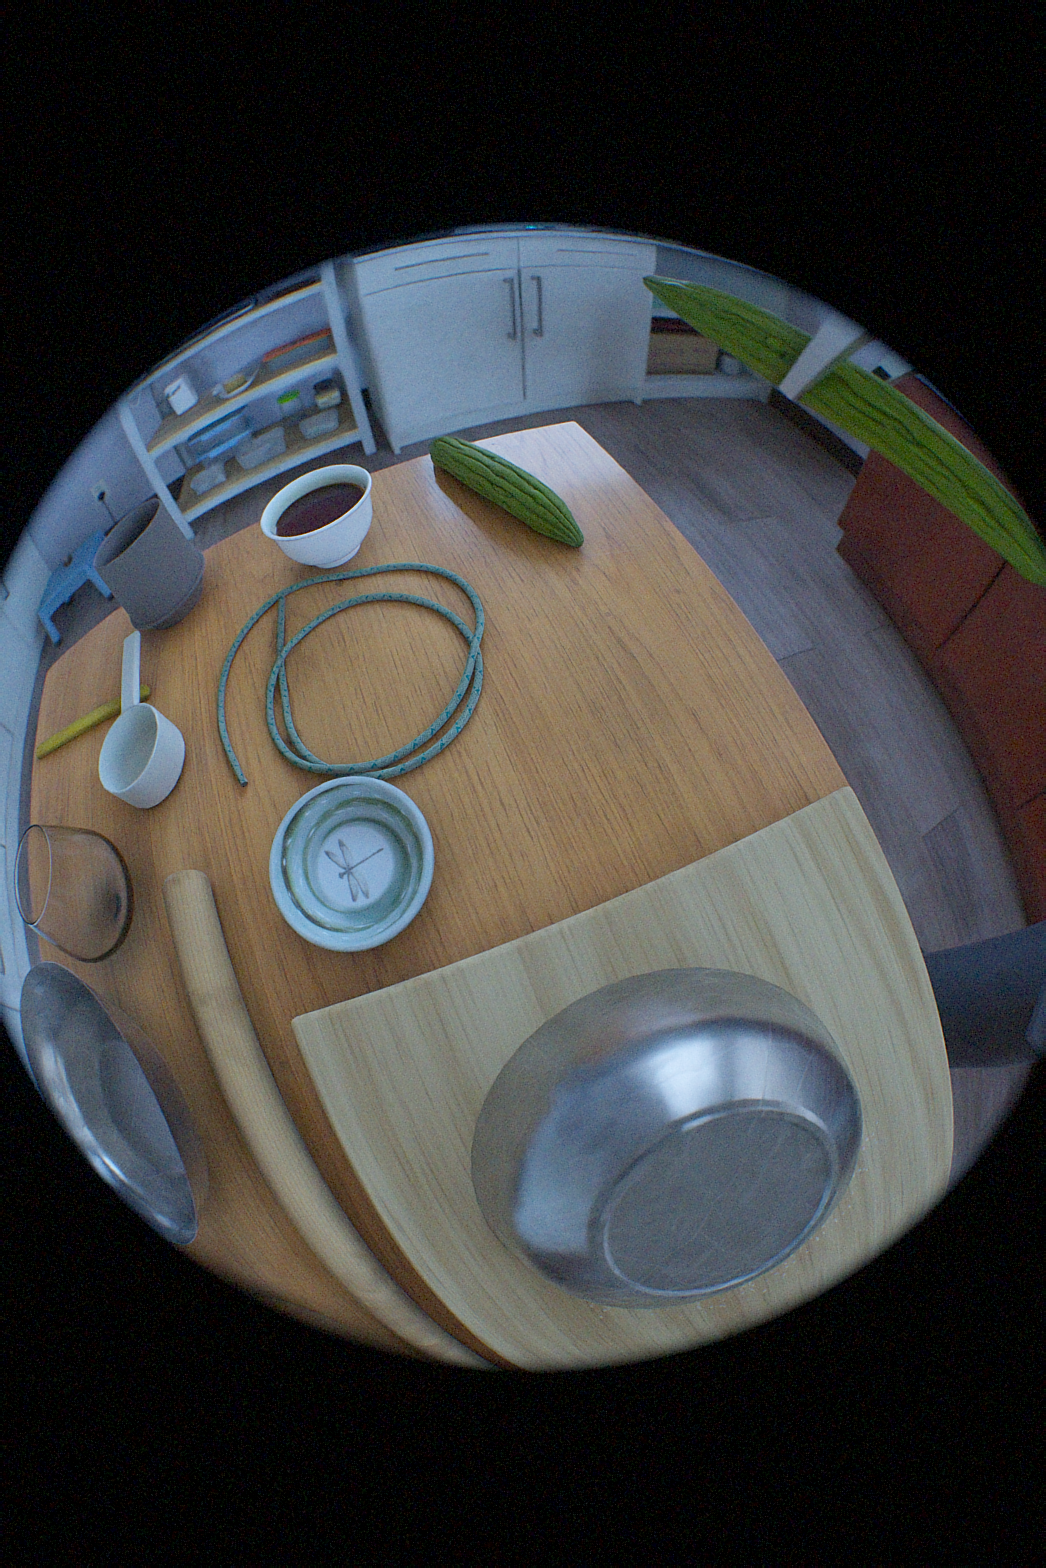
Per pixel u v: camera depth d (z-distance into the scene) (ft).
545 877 0.937
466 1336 0.577
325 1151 0.766
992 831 2.935
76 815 1.006
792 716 1.031
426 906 0.925
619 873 0.935
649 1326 0.519
